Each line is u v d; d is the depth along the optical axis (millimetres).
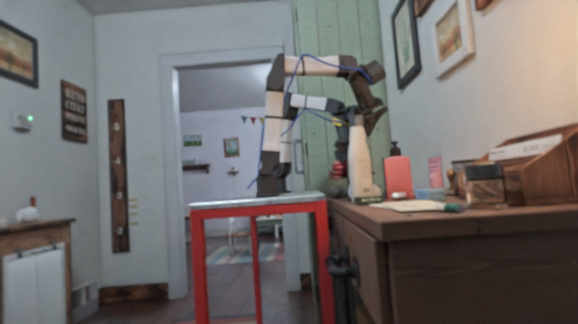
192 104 6639
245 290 3083
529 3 757
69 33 2825
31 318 1883
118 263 3031
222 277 3613
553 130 659
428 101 1365
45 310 1983
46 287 2006
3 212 2075
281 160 1598
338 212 1117
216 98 6339
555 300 508
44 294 1990
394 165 1084
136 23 3192
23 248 1868
